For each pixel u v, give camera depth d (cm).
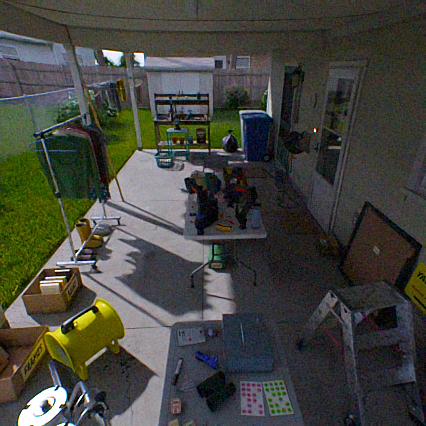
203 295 312.7
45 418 141.5
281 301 305.4
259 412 138.0
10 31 303.1
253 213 278.9
